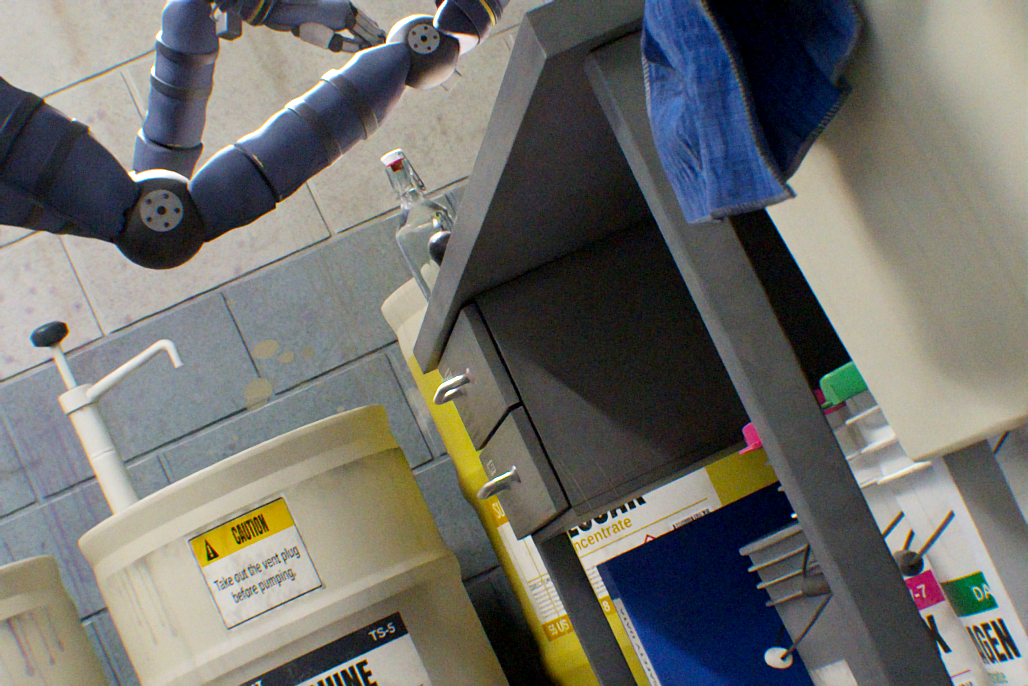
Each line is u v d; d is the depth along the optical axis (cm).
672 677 295.4
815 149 139.2
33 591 350.7
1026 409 127.4
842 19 122.6
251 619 341.1
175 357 359.5
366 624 343.1
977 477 150.8
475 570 405.5
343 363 408.7
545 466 266.6
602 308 269.5
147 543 346.0
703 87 128.4
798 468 165.6
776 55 129.1
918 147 123.4
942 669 164.4
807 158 141.4
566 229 249.9
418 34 242.9
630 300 269.9
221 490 343.2
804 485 165.4
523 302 268.8
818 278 151.2
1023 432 179.4
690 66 128.8
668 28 129.6
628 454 267.4
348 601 342.3
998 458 180.5
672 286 270.6
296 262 410.4
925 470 185.2
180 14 285.5
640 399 268.4
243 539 342.0
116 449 369.1
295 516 343.7
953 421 140.0
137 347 405.9
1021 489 180.1
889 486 213.8
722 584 298.4
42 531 400.1
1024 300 120.0
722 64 127.6
